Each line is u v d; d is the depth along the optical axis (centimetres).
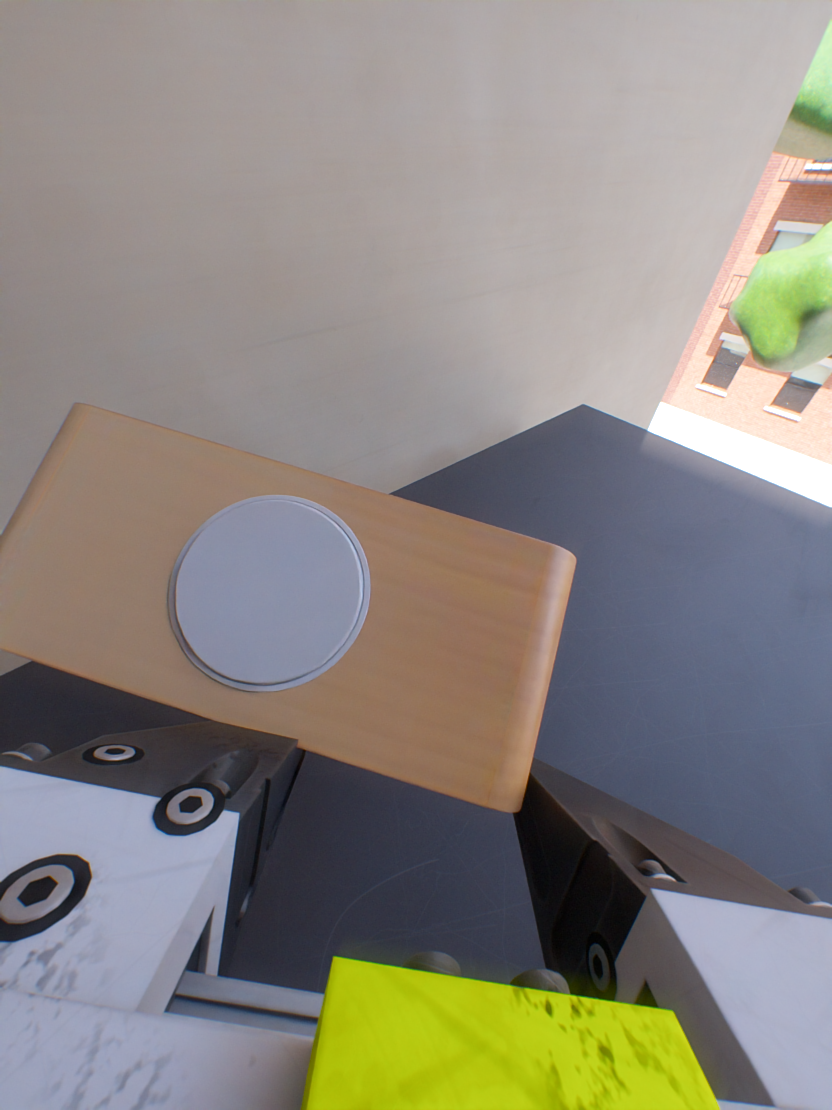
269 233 37.0
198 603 9.1
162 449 10.0
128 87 27.2
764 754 31.4
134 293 33.8
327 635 9.1
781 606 41.3
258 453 49.4
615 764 31.2
